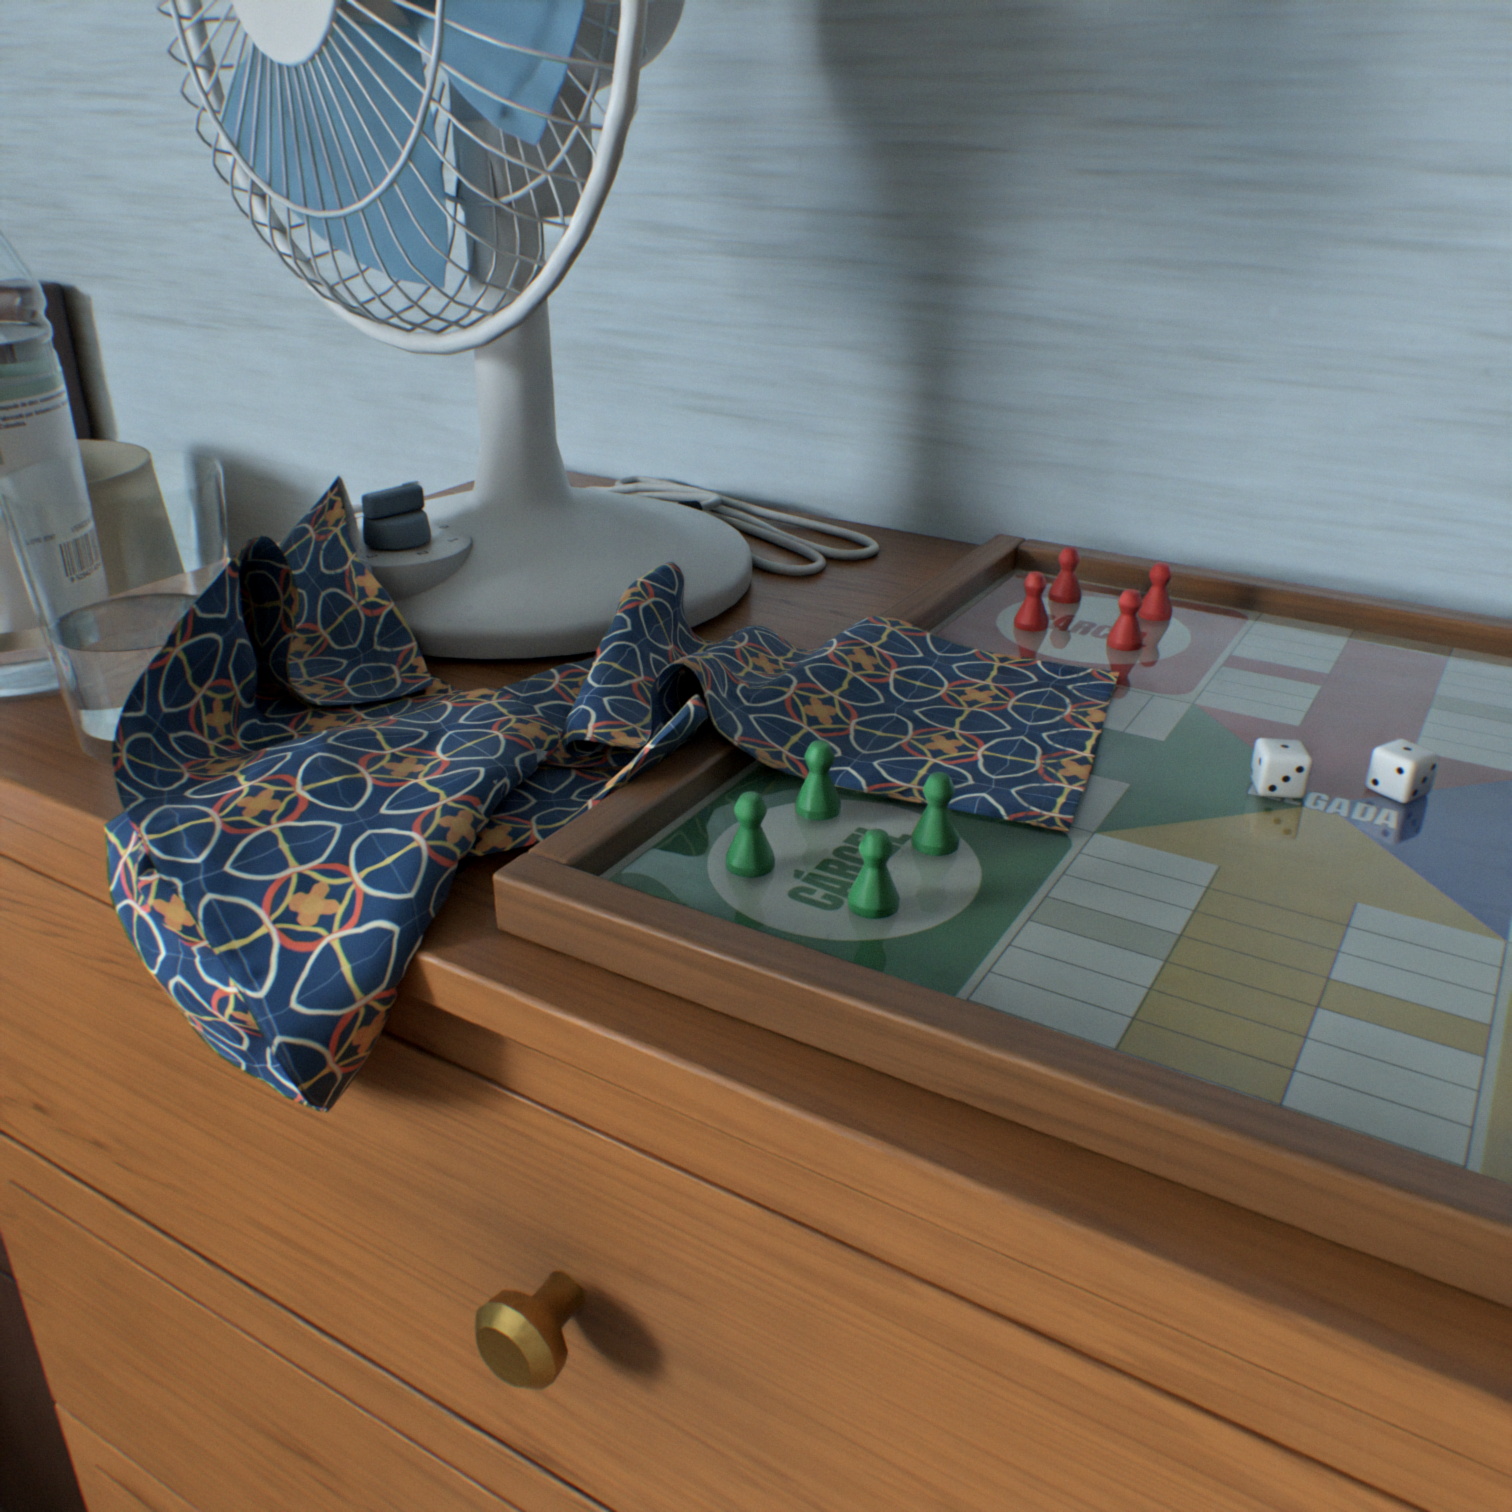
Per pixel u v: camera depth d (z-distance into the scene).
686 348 0.810
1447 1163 0.293
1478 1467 0.284
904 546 0.744
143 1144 0.564
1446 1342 0.275
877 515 0.783
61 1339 0.701
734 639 0.567
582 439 0.877
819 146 0.720
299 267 0.584
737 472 0.823
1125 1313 0.319
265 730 0.523
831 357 0.761
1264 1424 0.310
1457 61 0.562
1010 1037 0.330
